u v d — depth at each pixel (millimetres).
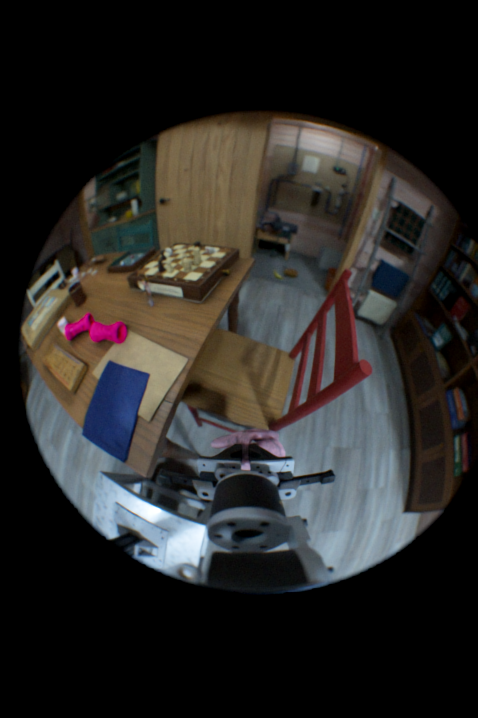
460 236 498
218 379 693
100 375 316
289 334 1509
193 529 318
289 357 804
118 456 225
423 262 1130
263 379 721
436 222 715
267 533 71
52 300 396
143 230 764
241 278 619
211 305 510
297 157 1362
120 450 234
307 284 2073
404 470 840
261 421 616
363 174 1283
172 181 896
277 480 126
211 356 752
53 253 1191
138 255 674
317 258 2640
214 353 764
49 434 531
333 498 762
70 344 346
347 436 1027
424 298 1208
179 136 480
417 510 480
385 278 1264
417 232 866
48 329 344
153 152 637
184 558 225
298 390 512
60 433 604
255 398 667
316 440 1002
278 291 1879
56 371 261
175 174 841
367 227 1148
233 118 404
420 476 673
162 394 327
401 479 795
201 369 708
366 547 463
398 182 634
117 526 210
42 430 499
